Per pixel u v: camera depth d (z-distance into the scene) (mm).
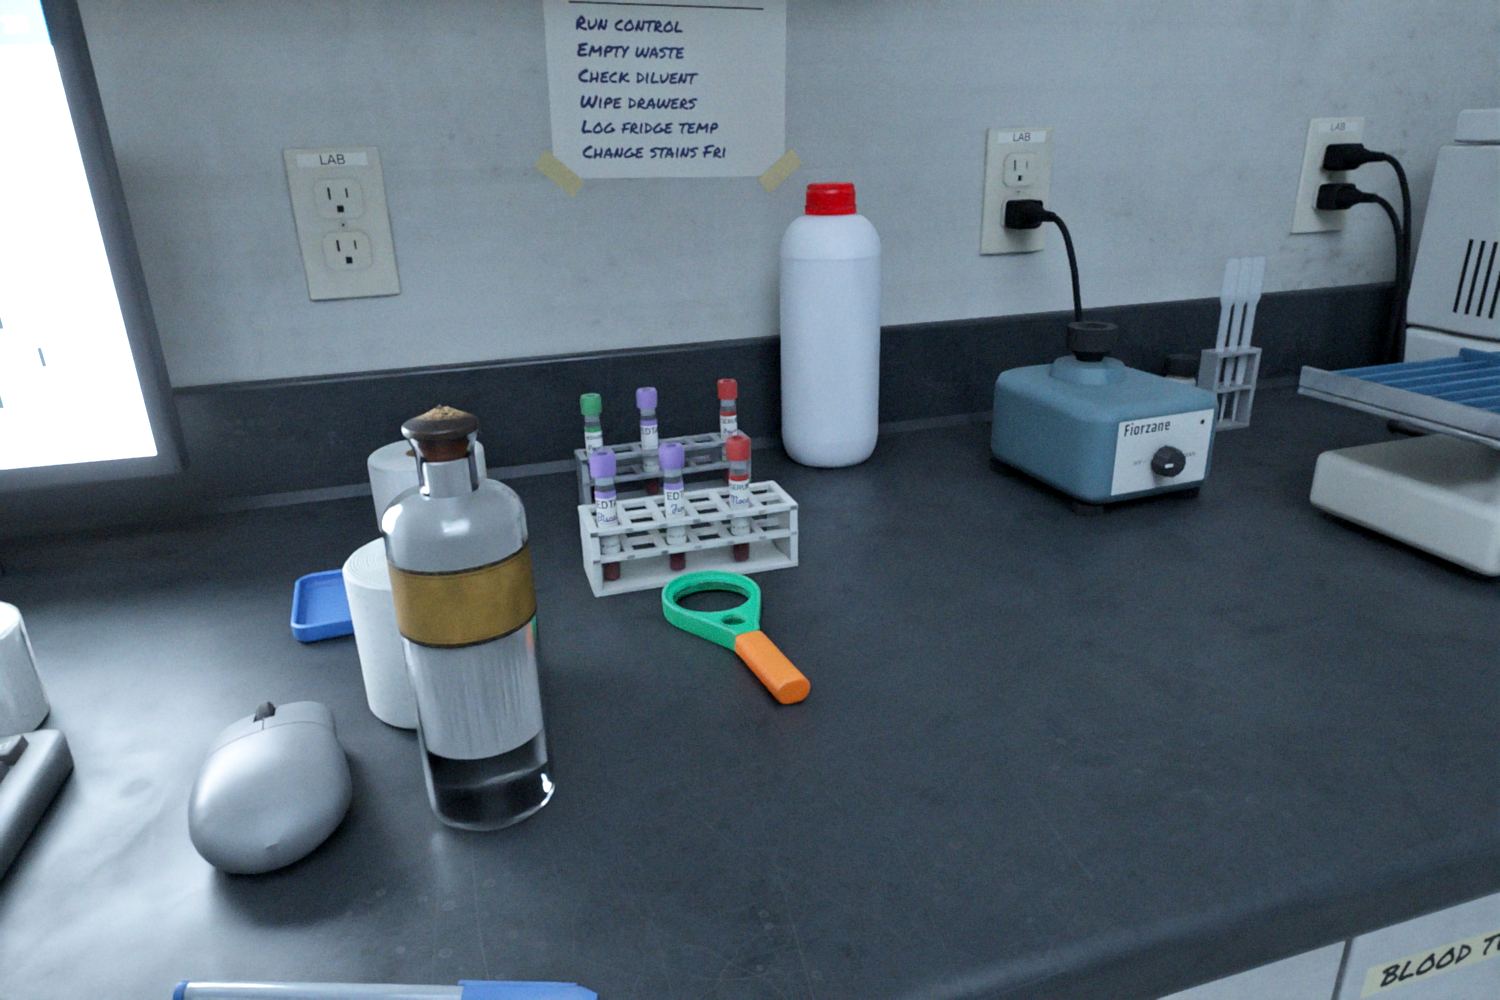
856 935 353
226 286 757
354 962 348
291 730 419
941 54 860
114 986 341
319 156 741
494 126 774
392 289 788
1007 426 791
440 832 412
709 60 804
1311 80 978
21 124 545
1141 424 698
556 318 839
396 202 772
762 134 837
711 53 803
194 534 741
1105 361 768
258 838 377
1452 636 544
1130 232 976
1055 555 661
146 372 604
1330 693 493
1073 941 349
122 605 628
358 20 723
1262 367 1056
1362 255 1071
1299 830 399
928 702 496
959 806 419
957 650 544
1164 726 470
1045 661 530
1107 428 693
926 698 499
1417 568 626
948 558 661
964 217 918
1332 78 985
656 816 418
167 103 706
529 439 846
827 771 444
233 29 703
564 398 843
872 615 586
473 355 829
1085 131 925
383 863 396
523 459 851
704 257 859
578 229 819
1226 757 446
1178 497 754
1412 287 998
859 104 853
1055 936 350
